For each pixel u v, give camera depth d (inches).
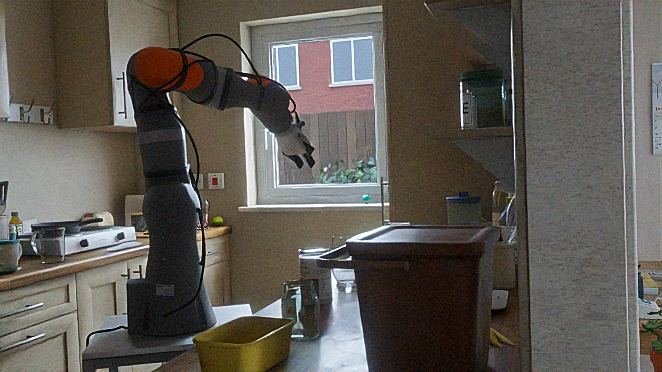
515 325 47.44
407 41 99.43
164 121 72.19
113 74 115.96
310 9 127.53
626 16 27.09
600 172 27.47
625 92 27.23
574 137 27.74
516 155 28.80
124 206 137.92
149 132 71.95
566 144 27.85
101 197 130.82
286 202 136.66
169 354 67.24
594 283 27.75
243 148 133.70
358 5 124.33
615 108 27.17
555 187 28.08
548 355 28.50
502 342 43.05
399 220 101.15
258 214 133.28
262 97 78.94
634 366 27.62
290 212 130.90
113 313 99.01
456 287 32.59
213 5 134.40
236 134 134.07
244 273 134.96
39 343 84.50
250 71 136.82
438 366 33.49
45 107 115.78
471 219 97.52
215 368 37.89
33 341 83.17
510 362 39.01
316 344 44.38
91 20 116.22
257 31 137.00
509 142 56.18
